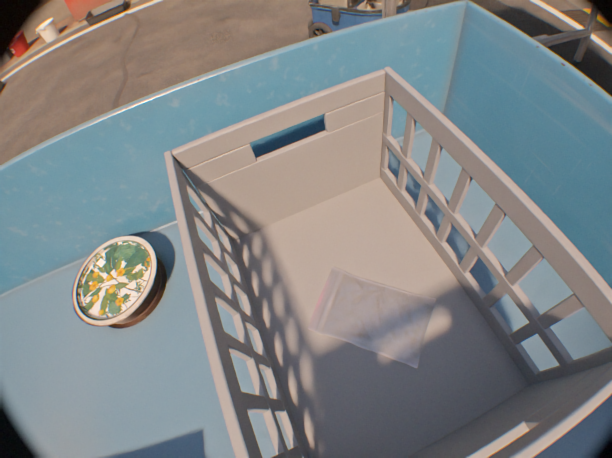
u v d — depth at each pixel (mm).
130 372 444
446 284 439
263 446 375
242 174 420
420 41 460
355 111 415
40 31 2655
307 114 387
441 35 463
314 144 431
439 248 452
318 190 513
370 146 481
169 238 565
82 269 497
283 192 482
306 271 478
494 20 396
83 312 454
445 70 522
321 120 519
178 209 306
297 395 389
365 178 540
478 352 386
